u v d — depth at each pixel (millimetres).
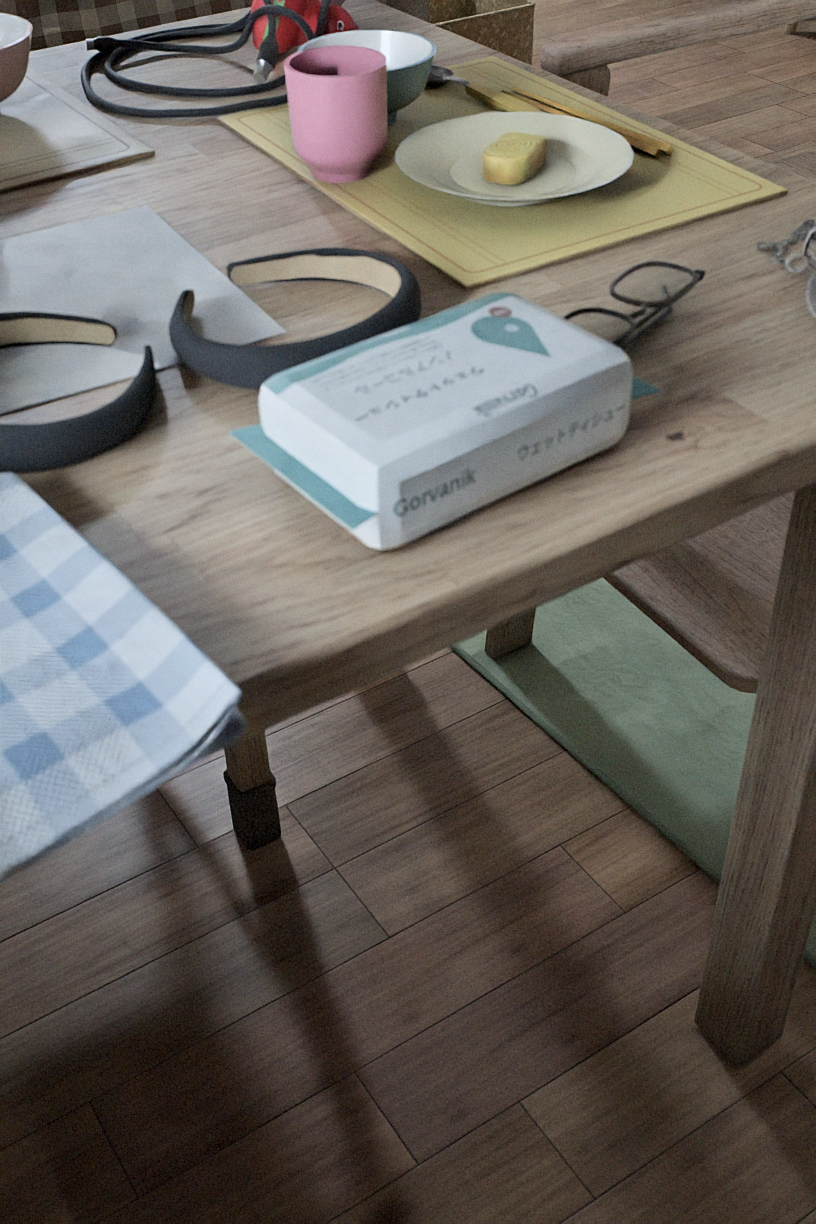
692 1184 1106
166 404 685
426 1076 1189
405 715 1547
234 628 545
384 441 554
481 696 1569
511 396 582
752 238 818
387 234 832
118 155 946
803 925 1094
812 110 3040
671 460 631
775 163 1382
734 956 1119
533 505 606
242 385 687
